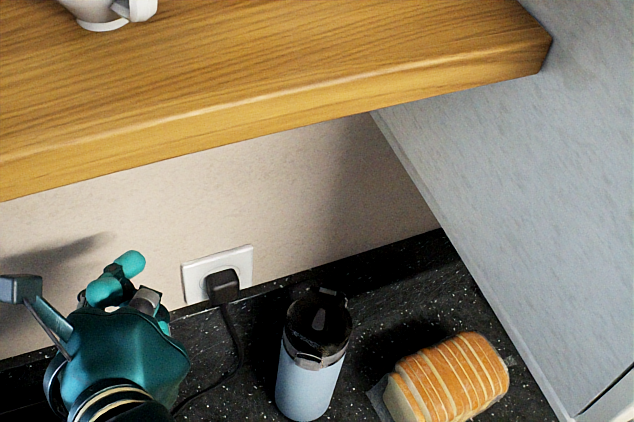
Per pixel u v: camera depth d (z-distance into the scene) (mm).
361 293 951
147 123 286
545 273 427
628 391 375
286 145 656
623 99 325
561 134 378
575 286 400
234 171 654
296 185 714
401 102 347
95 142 281
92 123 282
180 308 809
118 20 320
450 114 487
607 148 345
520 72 369
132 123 284
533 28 360
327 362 771
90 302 465
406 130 558
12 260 616
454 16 358
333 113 331
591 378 405
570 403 432
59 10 328
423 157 543
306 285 864
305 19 341
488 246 485
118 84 298
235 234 738
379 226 855
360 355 1015
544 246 421
